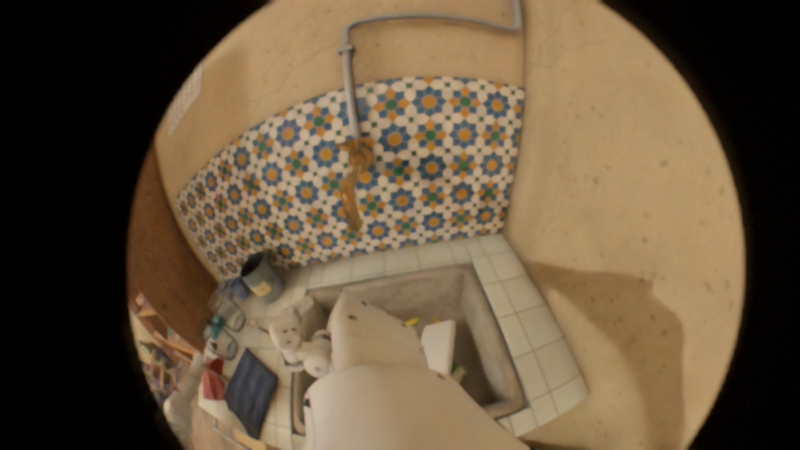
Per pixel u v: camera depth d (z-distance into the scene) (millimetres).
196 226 269
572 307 339
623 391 172
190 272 296
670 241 109
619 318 213
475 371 482
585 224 276
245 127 203
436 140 371
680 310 91
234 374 251
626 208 179
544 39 141
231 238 371
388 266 531
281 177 328
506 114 339
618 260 213
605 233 233
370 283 494
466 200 504
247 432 163
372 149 356
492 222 578
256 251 440
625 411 149
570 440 276
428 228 548
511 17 133
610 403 194
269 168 299
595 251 263
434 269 531
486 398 425
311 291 475
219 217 307
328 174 368
